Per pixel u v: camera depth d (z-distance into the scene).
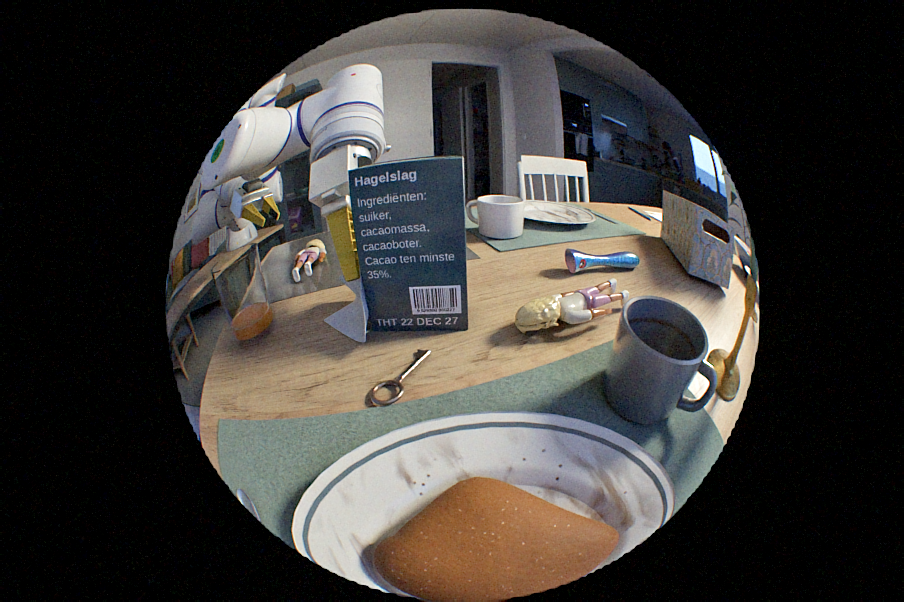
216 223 0.451
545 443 0.141
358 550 0.081
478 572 0.065
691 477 0.088
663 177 3.169
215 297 1.674
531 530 0.086
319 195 0.238
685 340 0.163
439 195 0.204
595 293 0.278
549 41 1.465
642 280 0.344
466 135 4.086
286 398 0.187
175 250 1.538
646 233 0.557
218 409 0.154
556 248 0.440
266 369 0.214
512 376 0.209
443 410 0.184
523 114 2.571
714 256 0.299
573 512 0.106
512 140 2.893
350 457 0.130
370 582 0.055
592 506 0.105
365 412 0.180
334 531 0.086
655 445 0.133
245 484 0.096
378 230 0.217
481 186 4.727
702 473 0.080
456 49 2.024
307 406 0.183
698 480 0.077
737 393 0.129
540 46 1.650
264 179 0.828
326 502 0.102
